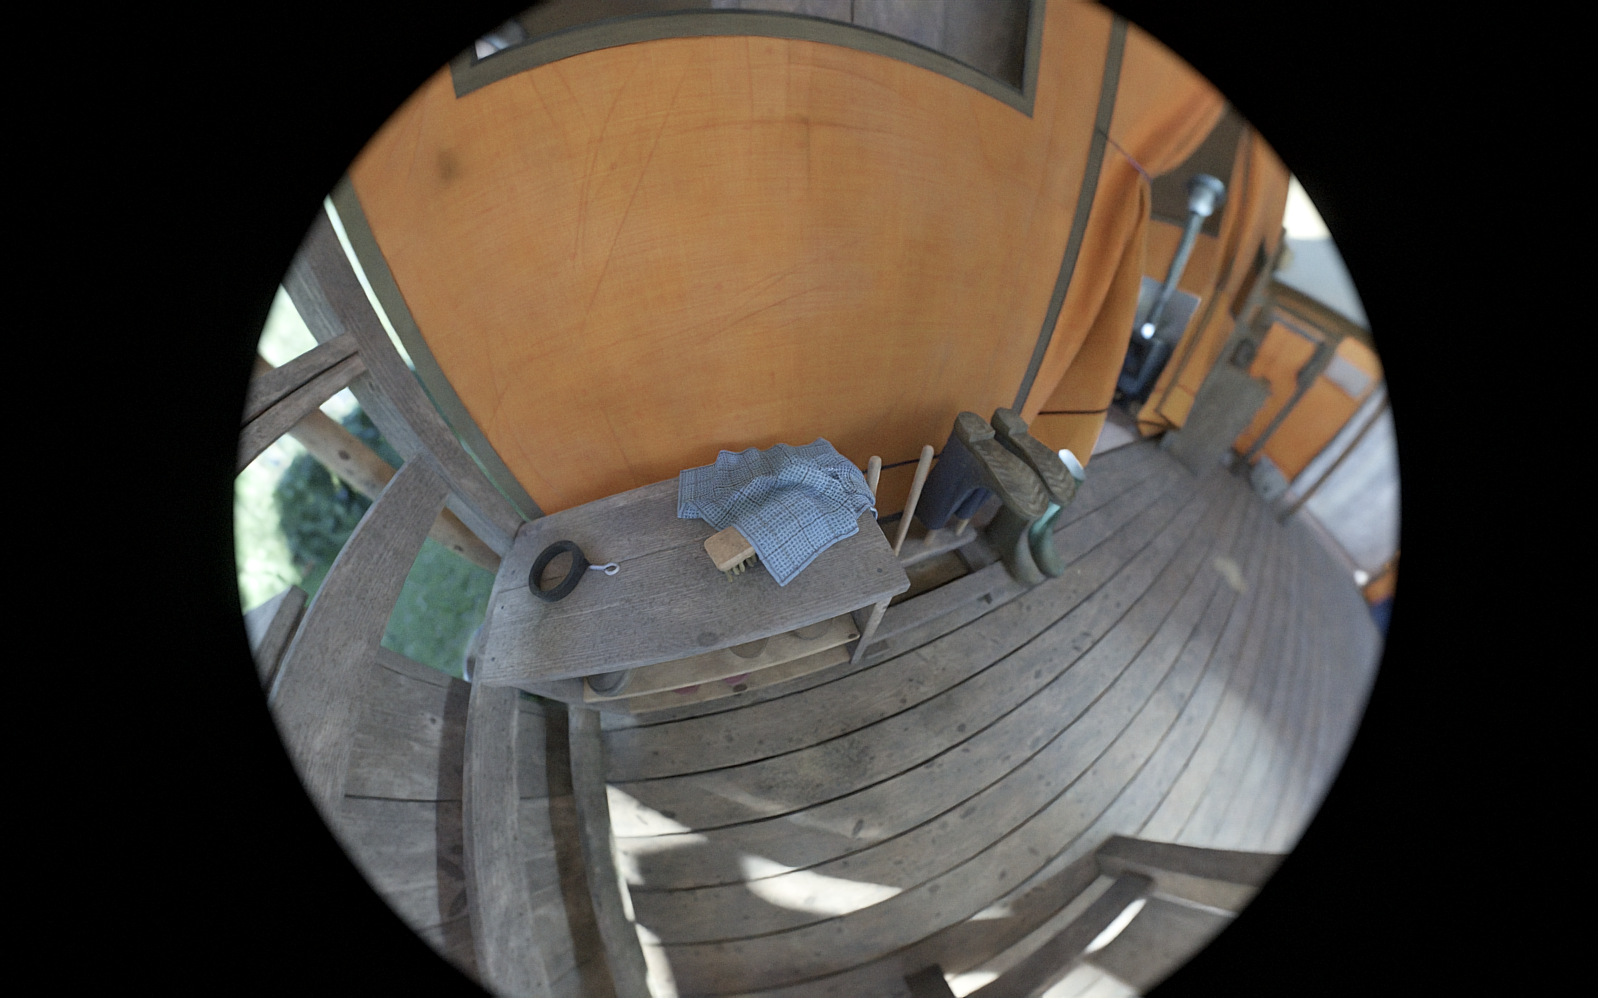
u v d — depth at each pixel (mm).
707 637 341
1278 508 1116
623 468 587
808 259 408
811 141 257
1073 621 794
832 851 451
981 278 495
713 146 233
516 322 300
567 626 334
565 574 390
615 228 275
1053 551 916
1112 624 763
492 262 218
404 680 187
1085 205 360
